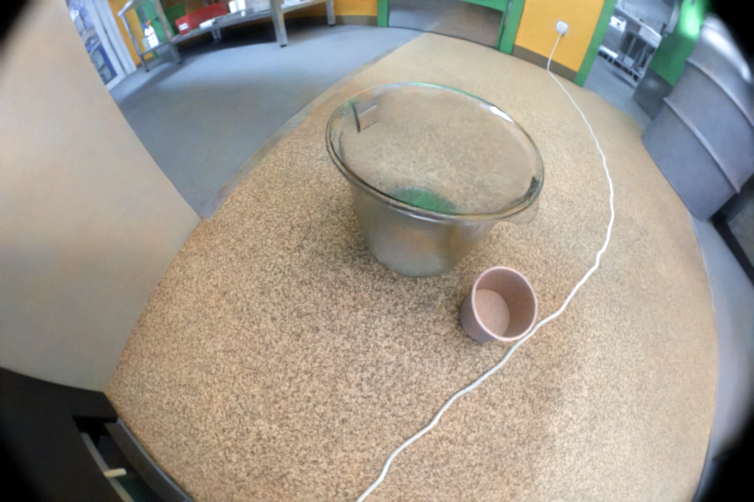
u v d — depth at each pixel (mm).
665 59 556
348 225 418
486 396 278
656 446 145
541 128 589
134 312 320
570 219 419
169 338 318
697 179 367
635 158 577
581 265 366
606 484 151
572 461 199
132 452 177
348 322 339
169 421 247
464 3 870
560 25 678
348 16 1185
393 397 286
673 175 493
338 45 953
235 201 455
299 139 543
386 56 839
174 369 293
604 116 728
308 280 371
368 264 382
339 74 739
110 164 213
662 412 180
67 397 139
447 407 272
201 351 312
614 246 383
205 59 1163
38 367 108
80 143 153
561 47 787
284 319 341
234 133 583
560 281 354
